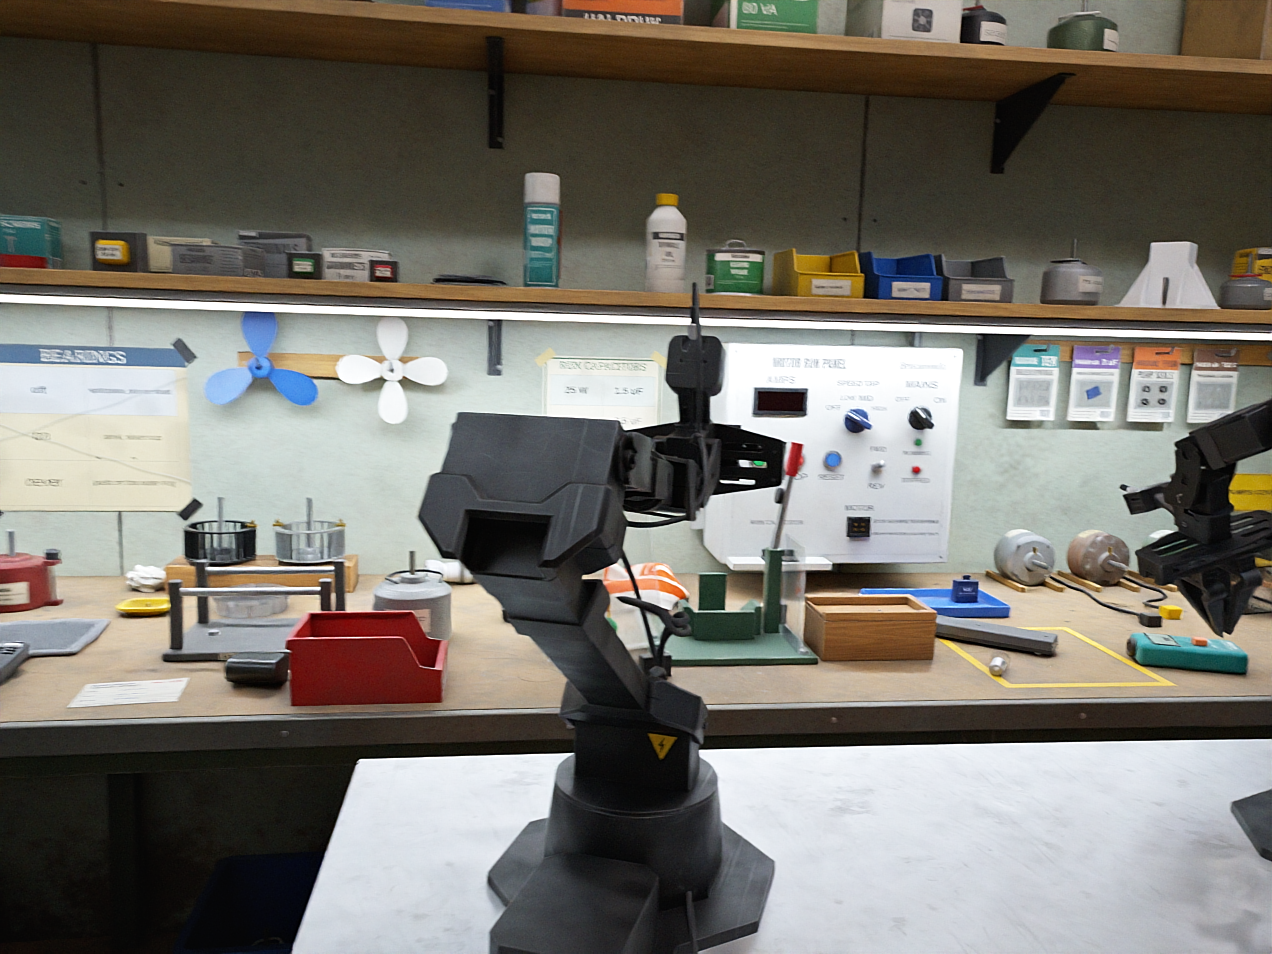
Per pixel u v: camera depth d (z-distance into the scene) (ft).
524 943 1.998
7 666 3.889
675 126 5.528
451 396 5.583
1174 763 3.404
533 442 1.702
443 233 5.452
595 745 2.507
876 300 4.975
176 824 5.733
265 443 5.492
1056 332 5.154
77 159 5.173
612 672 2.069
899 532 5.501
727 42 4.706
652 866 2.353
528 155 5.450
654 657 2.377
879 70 5.113
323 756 3.727
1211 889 2.629
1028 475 6.093
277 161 5.294
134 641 4.380
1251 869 2.737
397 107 5.330
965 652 4.546
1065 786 3.197
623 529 1.702
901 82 5.341
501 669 4.140
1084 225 5.910
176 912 5.807
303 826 5.830
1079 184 5.870
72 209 5.203
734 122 5.566
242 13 4.501
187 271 4.737
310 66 5.248
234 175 5.277
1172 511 3.627
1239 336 5.284
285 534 5.180
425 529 1.658
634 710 2.317
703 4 5.455
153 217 5.257
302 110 5.274
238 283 4.582
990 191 5.808
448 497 1.669
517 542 1.676
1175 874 2.695
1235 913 2.524
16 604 4.756
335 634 4.023
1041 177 5.835
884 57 4.876
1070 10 5.716
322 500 5.575
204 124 5.224
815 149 5.644
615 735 2.489
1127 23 5.769
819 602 4.595
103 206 5.230
